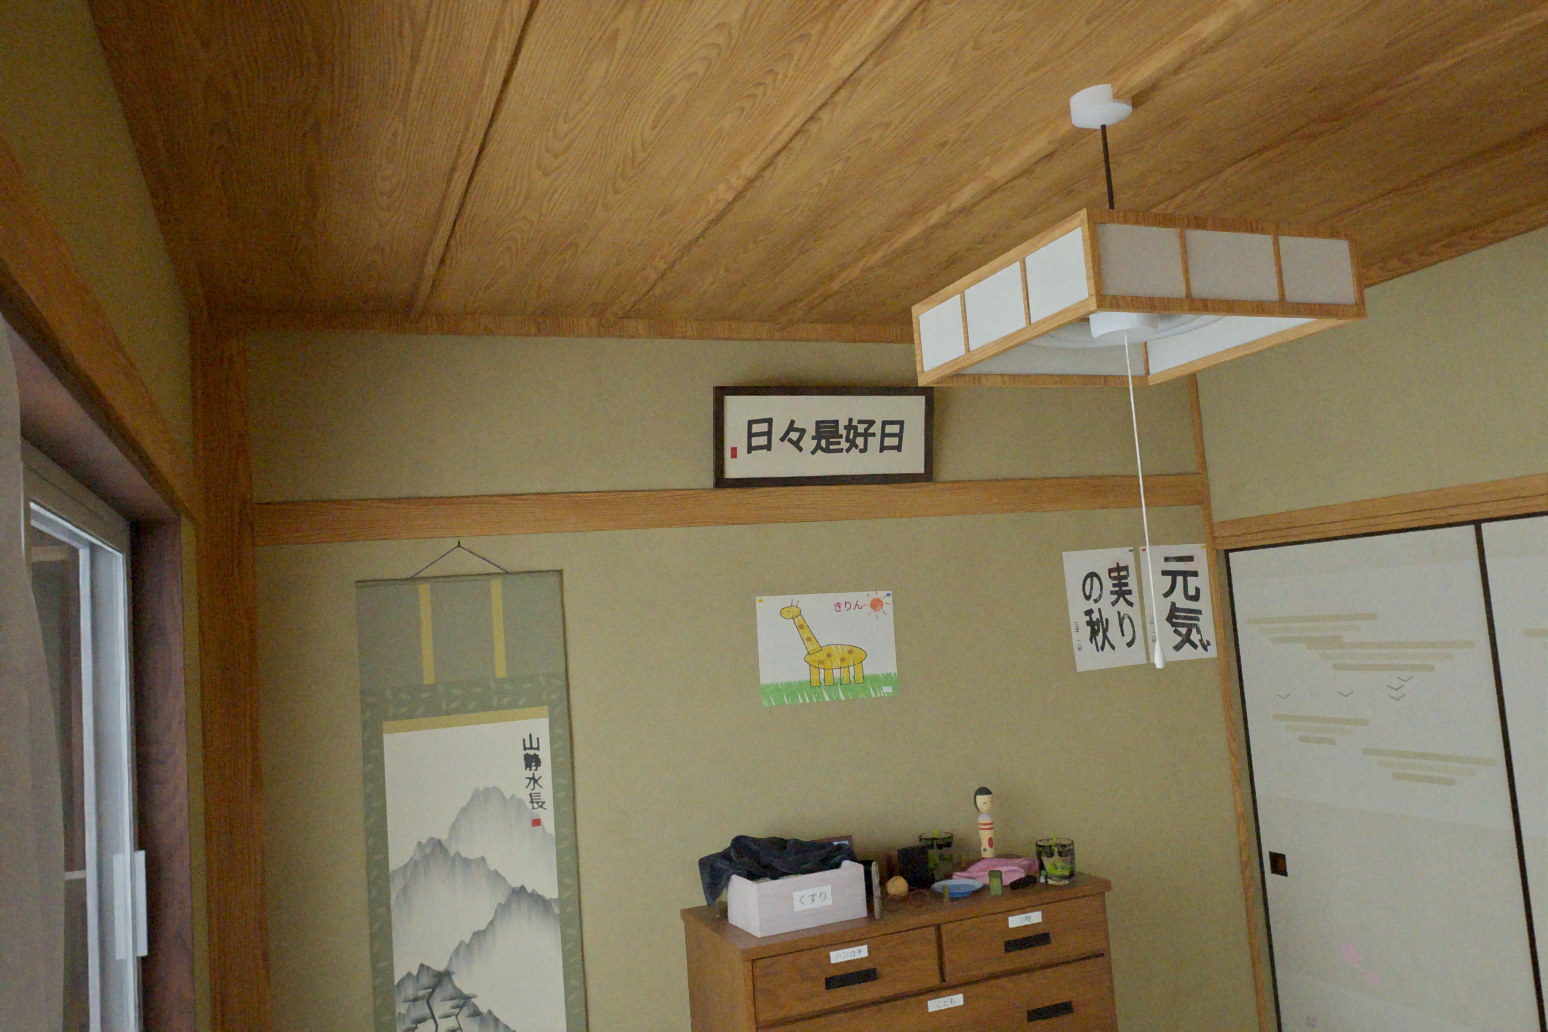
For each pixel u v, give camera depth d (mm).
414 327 2684
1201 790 3384
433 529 2662
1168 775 3347
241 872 2442
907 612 3099
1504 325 2635
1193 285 1541
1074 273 1518
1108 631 3327
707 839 2829
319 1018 2475
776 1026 2413
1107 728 3289
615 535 2832
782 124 1780
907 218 2300
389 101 1642
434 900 2580
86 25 1255
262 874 2456
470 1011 2581
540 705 2709
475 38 1490
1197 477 3491
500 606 2705
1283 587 3306
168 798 1937
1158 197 2290
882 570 3086
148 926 1905
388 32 1459
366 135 1745
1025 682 3208
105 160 1356
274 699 2514
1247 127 1973
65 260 999
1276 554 3325
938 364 1844
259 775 2476
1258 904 3412
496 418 2759
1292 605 3278
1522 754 2641
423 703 2616
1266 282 1589
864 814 2988
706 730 2860
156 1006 1896
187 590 2170
